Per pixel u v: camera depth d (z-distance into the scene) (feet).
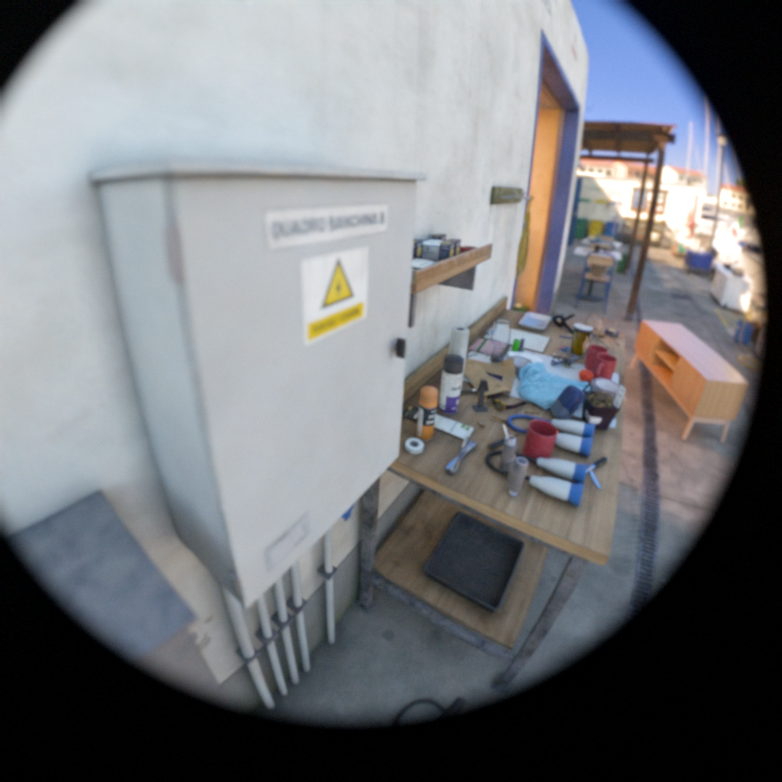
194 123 1.645
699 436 7.407
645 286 20.739
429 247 3.499
